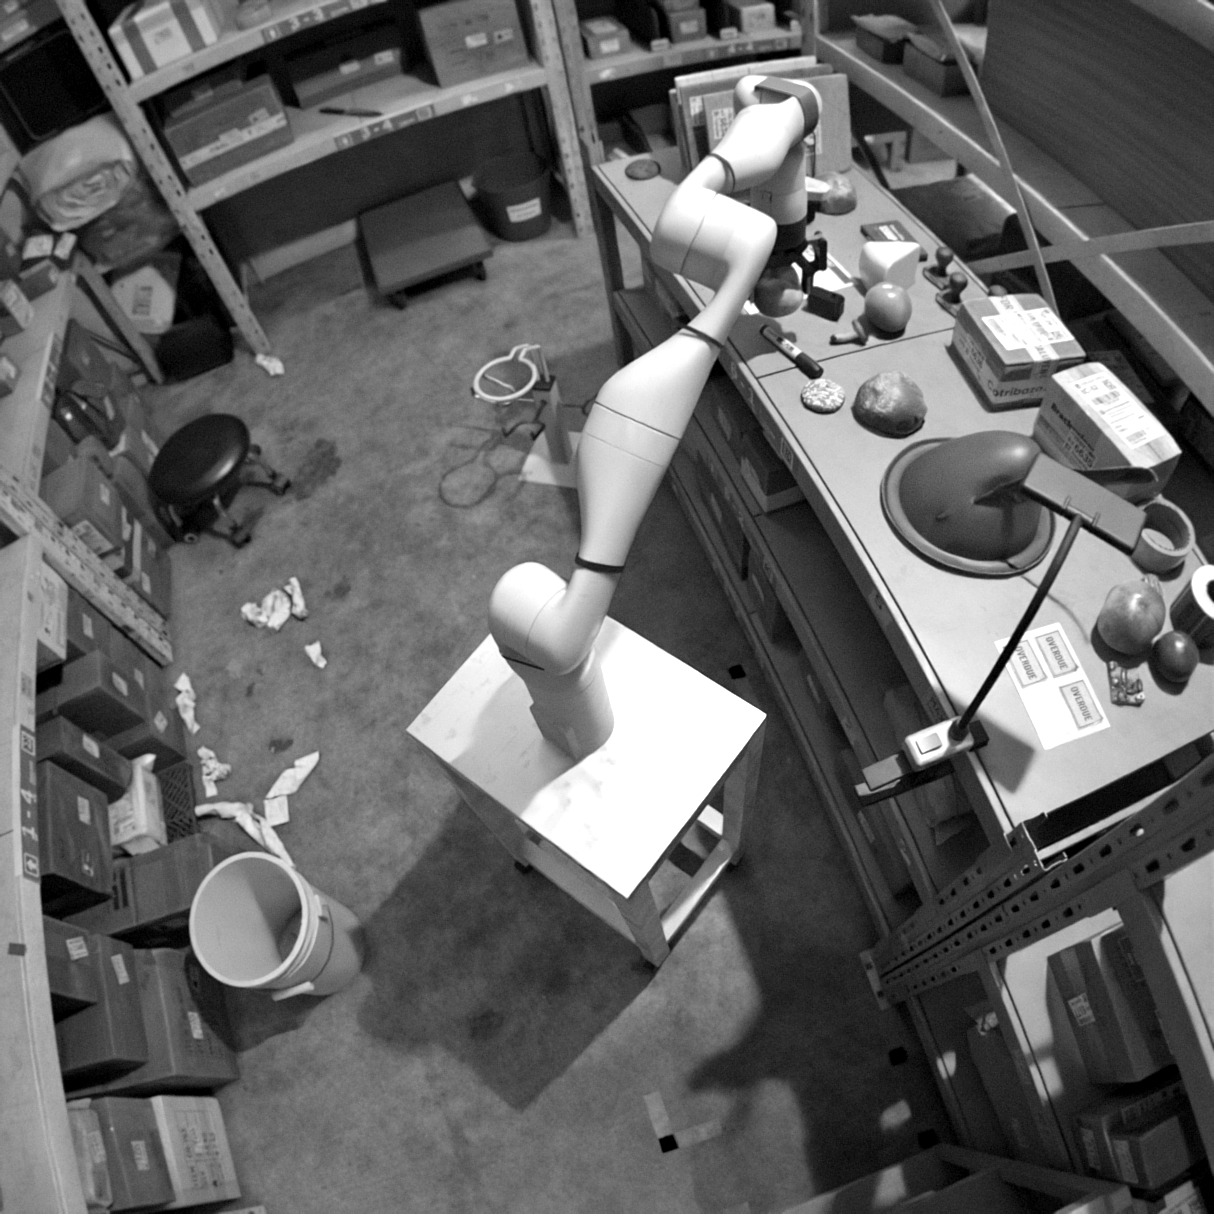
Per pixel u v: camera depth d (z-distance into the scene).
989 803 0.886
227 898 1.667
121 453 2.245
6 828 1.353
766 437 1.405
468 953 1.817
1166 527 0.965
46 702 1.814
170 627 2.317
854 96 1.489
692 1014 1.692
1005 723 0.915
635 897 1.076
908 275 1.190
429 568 2.242
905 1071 1.568
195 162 2.072
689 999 1.705
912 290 1.218
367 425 2.510
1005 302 1.055
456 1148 1.648
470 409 2.463
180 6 1.589
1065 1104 0.925
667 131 2.684
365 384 2.594
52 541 1.756
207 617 2.310
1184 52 0.643
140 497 2.264
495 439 2.394
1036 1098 0.950
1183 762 1.513
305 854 1.969
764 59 2.450
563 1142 1.624
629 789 1.096
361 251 2.947
